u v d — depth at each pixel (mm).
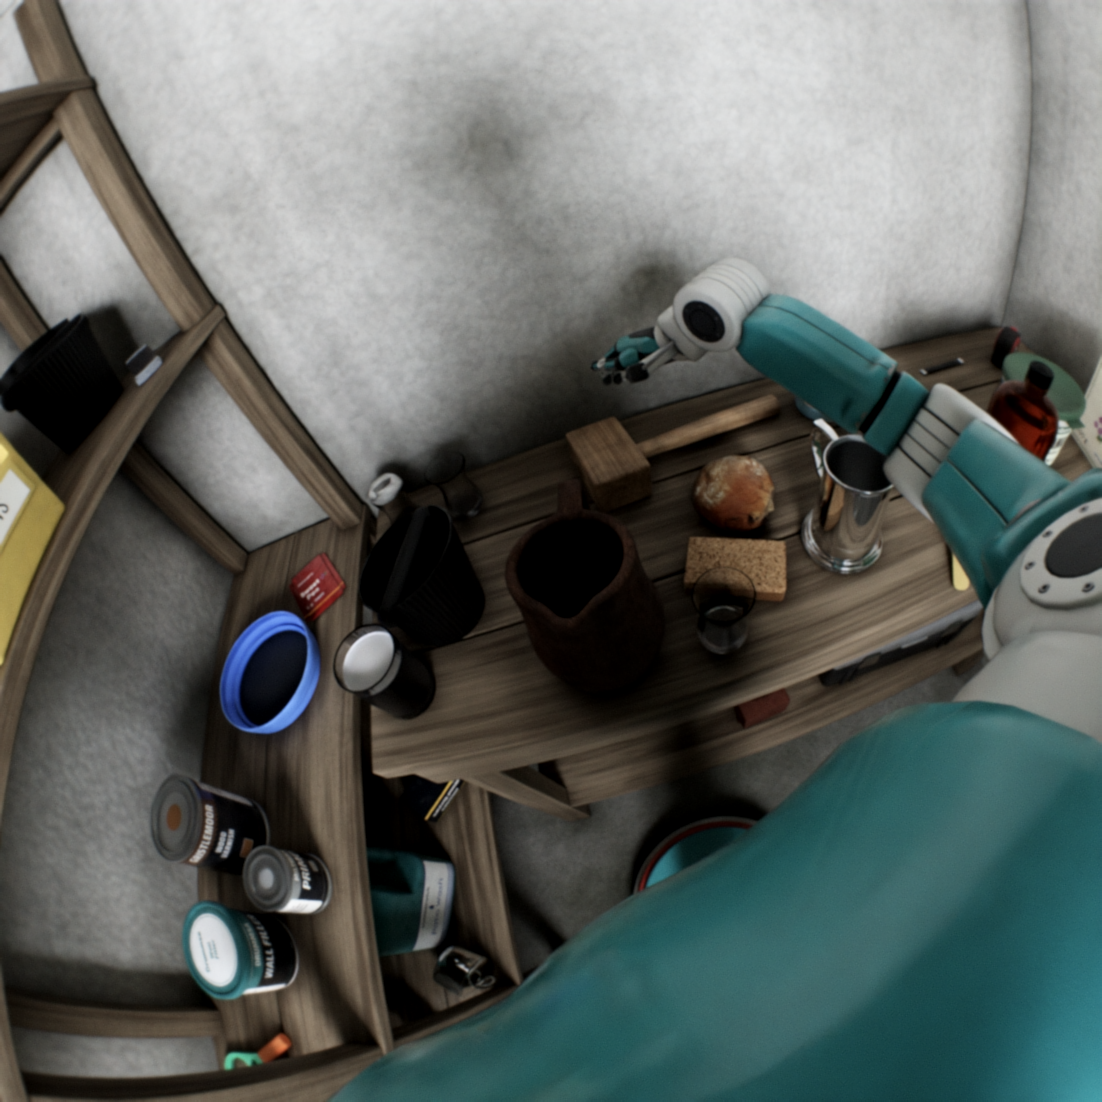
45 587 204
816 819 68
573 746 551
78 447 353
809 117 413
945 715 64
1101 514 82
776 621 499
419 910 636
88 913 264
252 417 563
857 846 53
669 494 638
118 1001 222
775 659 475
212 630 695
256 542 799
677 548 587
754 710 895
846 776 74
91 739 391
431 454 744
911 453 257
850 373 278
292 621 645
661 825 1105
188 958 299
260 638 649
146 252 353
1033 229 484
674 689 487
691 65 365
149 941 322
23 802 255
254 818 463
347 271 501
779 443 644
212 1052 283
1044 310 553
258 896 361
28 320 340
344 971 359
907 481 258
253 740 560
